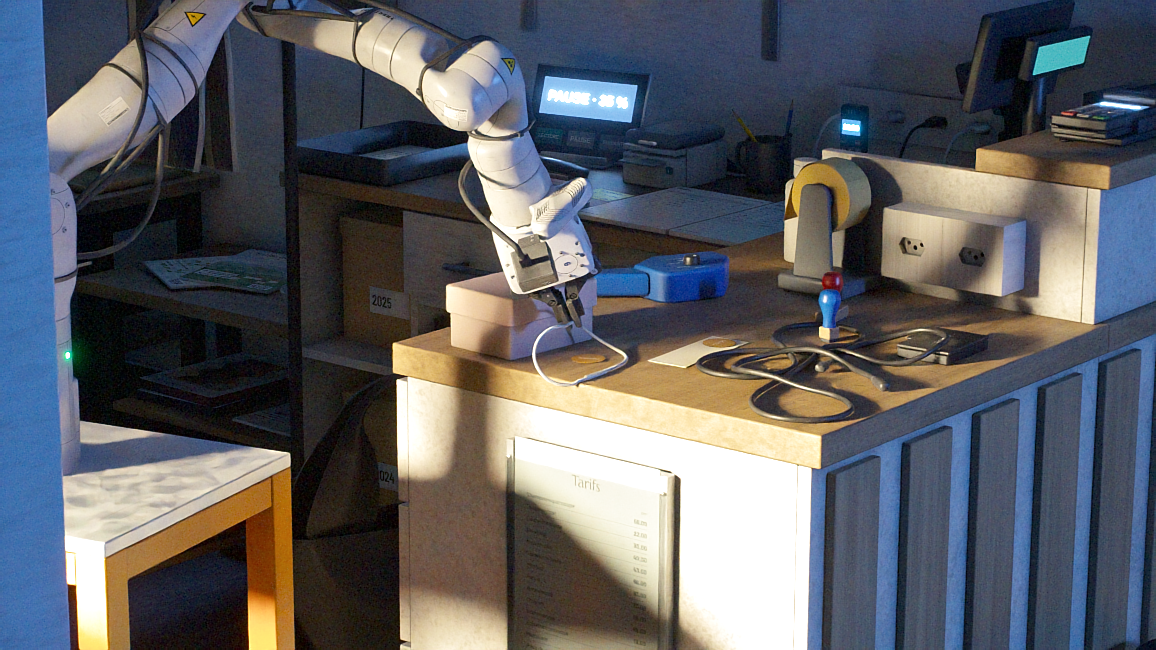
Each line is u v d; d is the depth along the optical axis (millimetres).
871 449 3139
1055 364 3414
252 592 3157
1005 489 3367
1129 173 3485
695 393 3195
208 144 4902
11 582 2235
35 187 2190
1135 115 3584
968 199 3580
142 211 6094
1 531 2219
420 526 3438
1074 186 3481
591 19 5497
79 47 6450
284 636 3171
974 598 3351
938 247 3557
